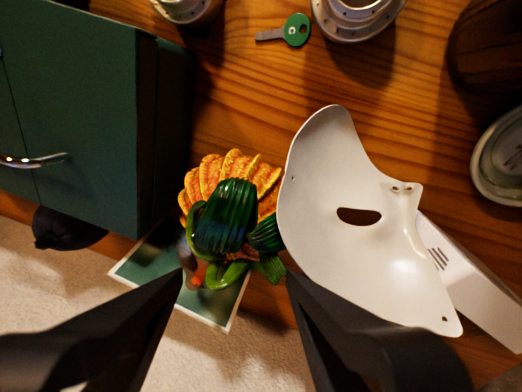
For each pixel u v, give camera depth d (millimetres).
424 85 187
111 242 366
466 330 280
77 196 210
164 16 184
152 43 152
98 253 391
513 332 164
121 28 137
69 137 182
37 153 197
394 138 209
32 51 156
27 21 148
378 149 216
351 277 176
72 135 180
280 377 299
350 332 64
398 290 167
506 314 159
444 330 141
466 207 222
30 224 393
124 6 211
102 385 73
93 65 151
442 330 141
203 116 240
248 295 349
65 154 187
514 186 196
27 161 164
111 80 153
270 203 187
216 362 294
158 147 200
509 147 186
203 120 242
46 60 157
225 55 210
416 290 163
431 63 180
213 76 220
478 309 162
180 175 260
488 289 153
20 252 353
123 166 183
